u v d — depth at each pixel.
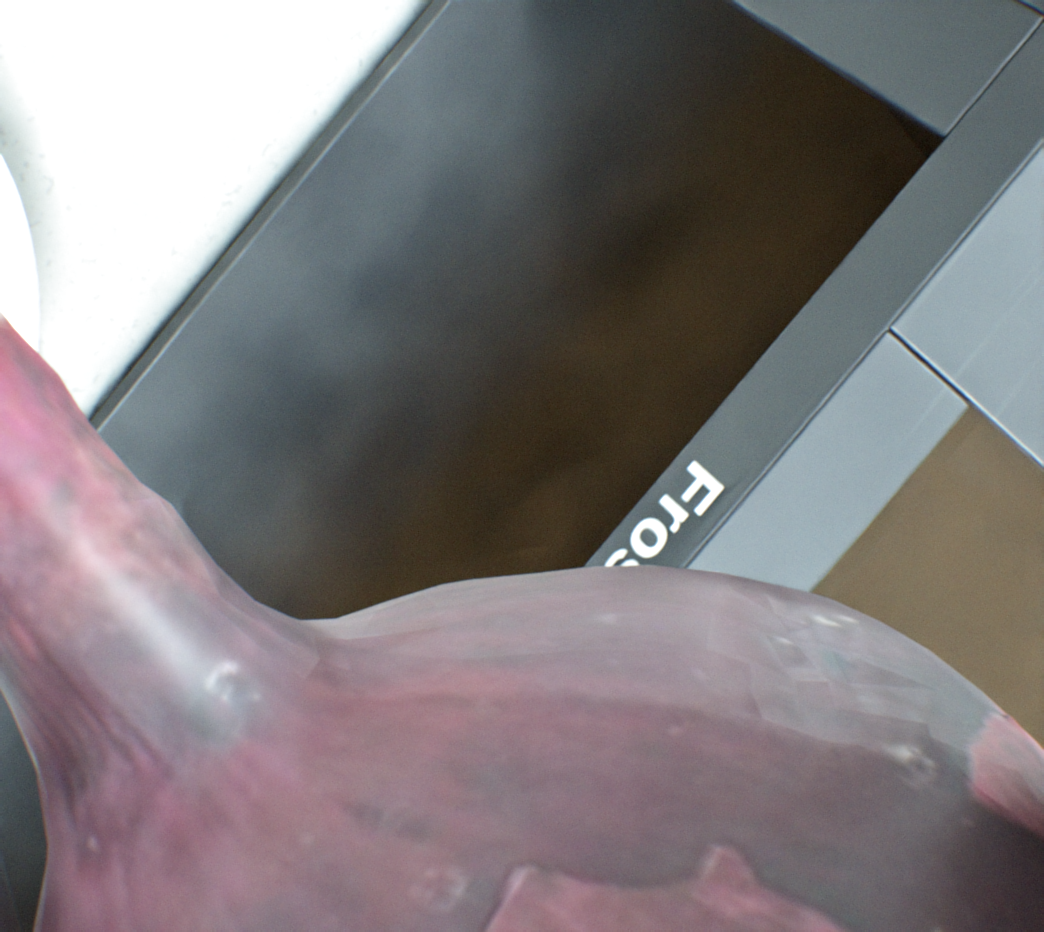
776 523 0.364
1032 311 0.361
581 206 0.520
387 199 0.483
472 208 0.499
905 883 0.093
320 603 0.547
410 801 0.097
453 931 0.091
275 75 0.458
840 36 0.391
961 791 0.100
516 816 0.095
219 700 0.101
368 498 0.535
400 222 0.489
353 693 0.103
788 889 0.092
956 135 0.367
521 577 0.117
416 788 0.097
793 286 0.585
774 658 0.107
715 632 0.107
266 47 0.453
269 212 0.467
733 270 0.567
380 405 0.519
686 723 0.099
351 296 0.493
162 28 0.435
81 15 0.422
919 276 0.360
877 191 0.583
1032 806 0.103
